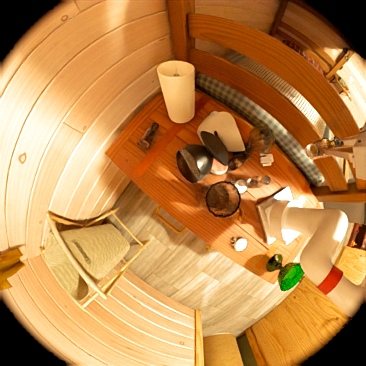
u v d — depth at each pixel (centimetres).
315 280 8.8
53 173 29.9
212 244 39.7
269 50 15.4
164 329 44.3
